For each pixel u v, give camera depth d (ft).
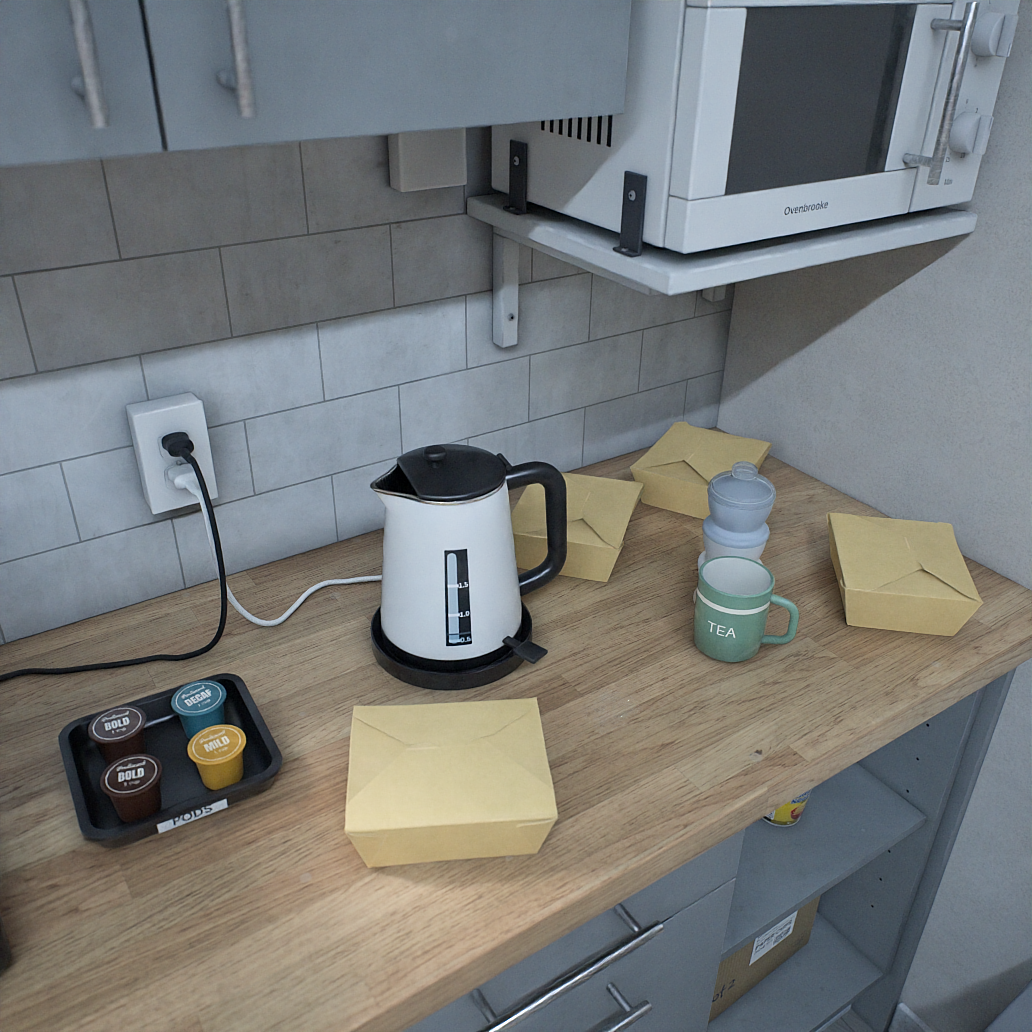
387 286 3.733
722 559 3.514
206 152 3.152
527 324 4.192
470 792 2.643
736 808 2.883
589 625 3.646
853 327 4.291
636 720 3.198
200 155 3.145
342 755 3.038
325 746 3.071
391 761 2.763
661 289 2.941
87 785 2.881
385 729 2.847
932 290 3.916
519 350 4.229
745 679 3.387
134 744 2.925
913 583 3.566
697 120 2.701
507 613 3.332
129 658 3.436
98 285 3.143
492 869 2.669
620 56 2.674
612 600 3.790
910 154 3.239
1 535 3.318
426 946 2.459
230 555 3.861
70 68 1.963
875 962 5.109
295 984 2.364
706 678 3.389
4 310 3.020
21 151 1.977
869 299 4.181
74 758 2.889
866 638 3.603
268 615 3.671
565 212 3.324
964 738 4.244
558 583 3.887
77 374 3.228
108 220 3.076
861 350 4.289
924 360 4.035
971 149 3.330
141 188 3.089
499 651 3.357
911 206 3.403
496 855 2.700
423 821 2.556
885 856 4.830
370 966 2.409
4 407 3.144
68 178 2.961
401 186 3.481
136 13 1.985
